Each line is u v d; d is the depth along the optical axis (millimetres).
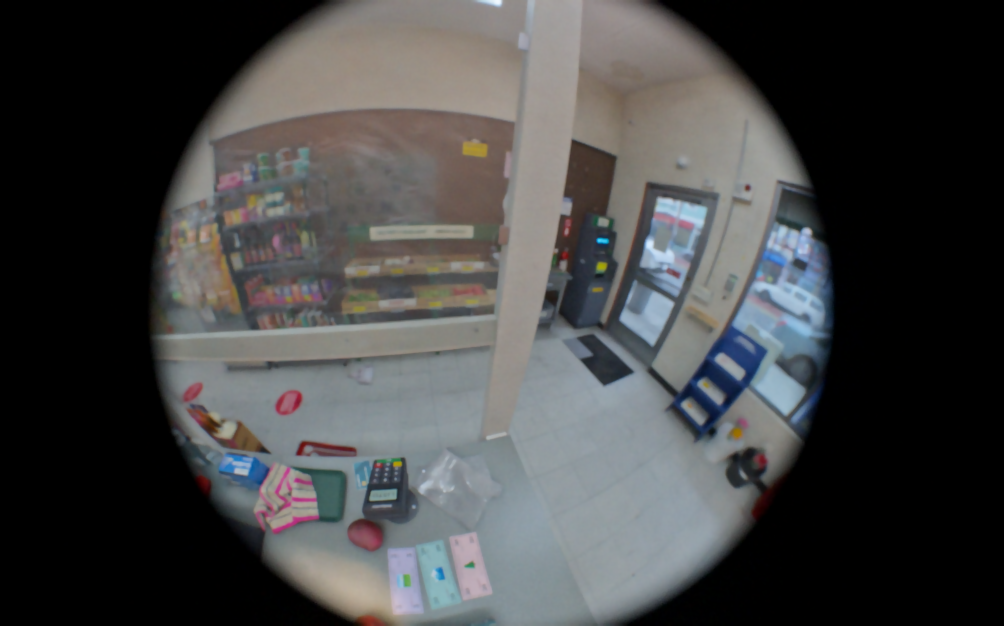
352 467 463
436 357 2274
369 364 2036
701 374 1578
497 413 579
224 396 1165
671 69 1084
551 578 271
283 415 1285
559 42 195
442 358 2272
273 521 235
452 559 308
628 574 599
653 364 2195
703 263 1562
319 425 1329
